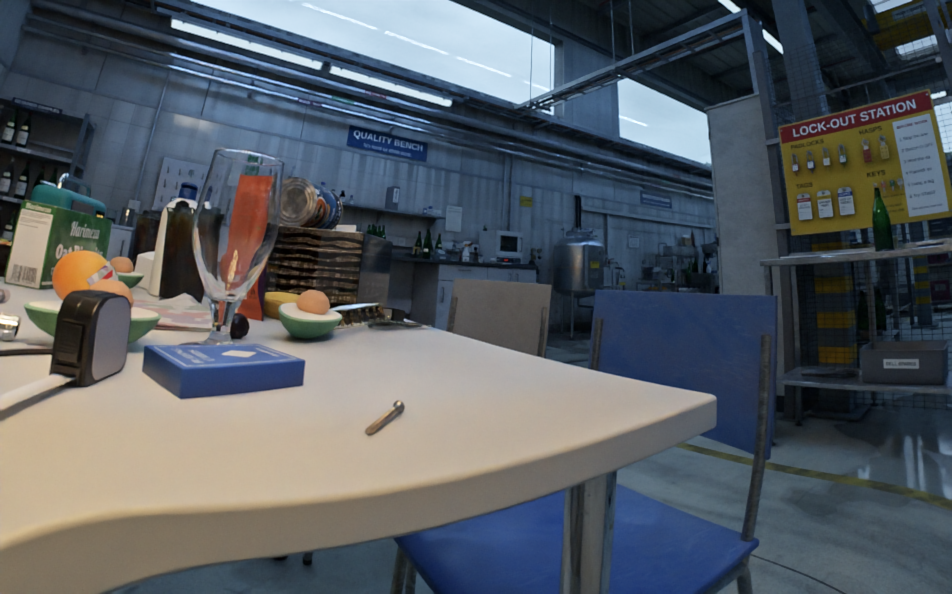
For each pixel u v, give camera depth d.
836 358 2.104
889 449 1.446
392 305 4.614
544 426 0.246
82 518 0.097
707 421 0.289
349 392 0.287
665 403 0.291
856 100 10.400
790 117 3.082
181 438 0.165
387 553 0.982
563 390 0.330
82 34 3.439
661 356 0.775
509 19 6.950
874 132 2.086
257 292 0.546
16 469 0.111
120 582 0.098
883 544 0.887
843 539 0.930
